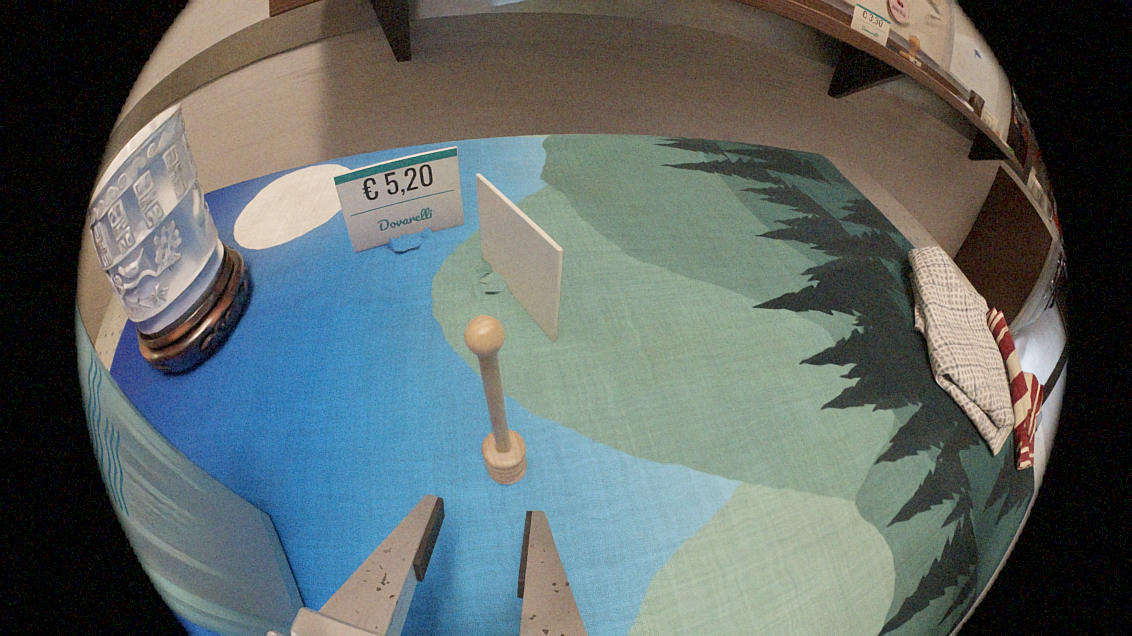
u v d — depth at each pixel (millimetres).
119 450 52
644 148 455
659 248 328
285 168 723
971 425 220
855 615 139
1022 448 186
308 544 154
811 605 149
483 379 135
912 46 483
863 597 146
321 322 250
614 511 186
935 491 185
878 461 205
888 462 204
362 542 161
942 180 1089
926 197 1150
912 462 202
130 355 199
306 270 284
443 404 220
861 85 688
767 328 278
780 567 165
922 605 129
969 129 882
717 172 439
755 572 164
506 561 166
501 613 148
